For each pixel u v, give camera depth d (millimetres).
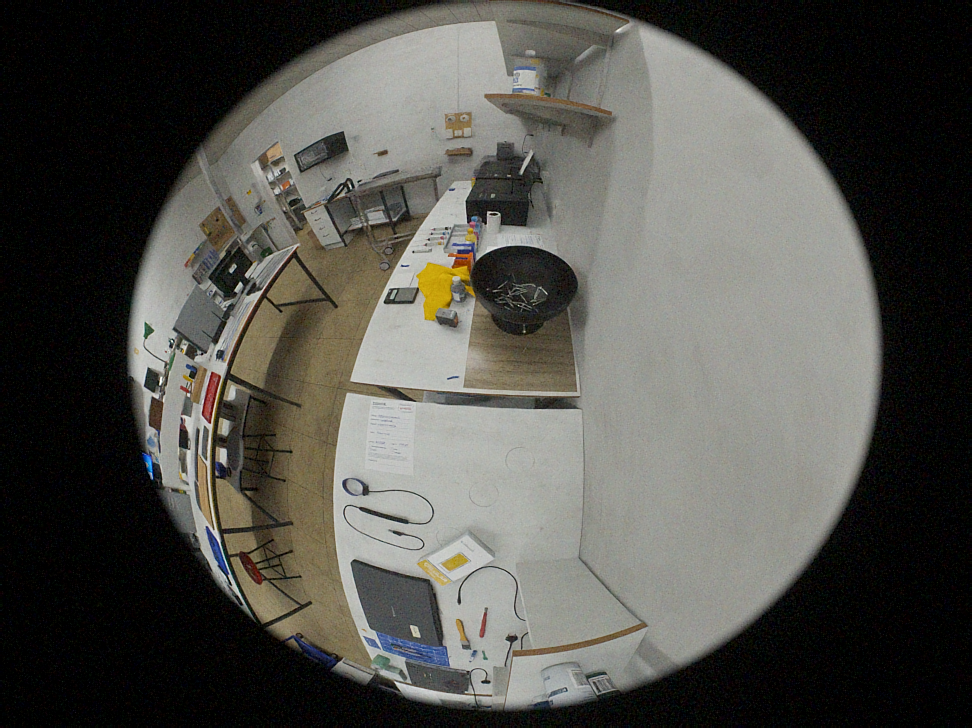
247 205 1086
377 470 446
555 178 831
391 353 606
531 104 275
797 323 56
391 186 1189
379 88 563
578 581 242
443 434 509
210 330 515
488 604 273
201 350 431
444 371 588
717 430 142
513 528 402
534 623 124
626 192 295
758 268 90
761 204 58
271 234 1897
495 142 1479
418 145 1423
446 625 208
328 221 1695
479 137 1414
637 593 126
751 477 80
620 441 342
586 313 564
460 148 1478
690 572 80
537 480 464
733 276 125
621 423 350
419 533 377
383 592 239
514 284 634
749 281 105
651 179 212
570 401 661
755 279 97
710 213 130
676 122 94
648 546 173
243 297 700
